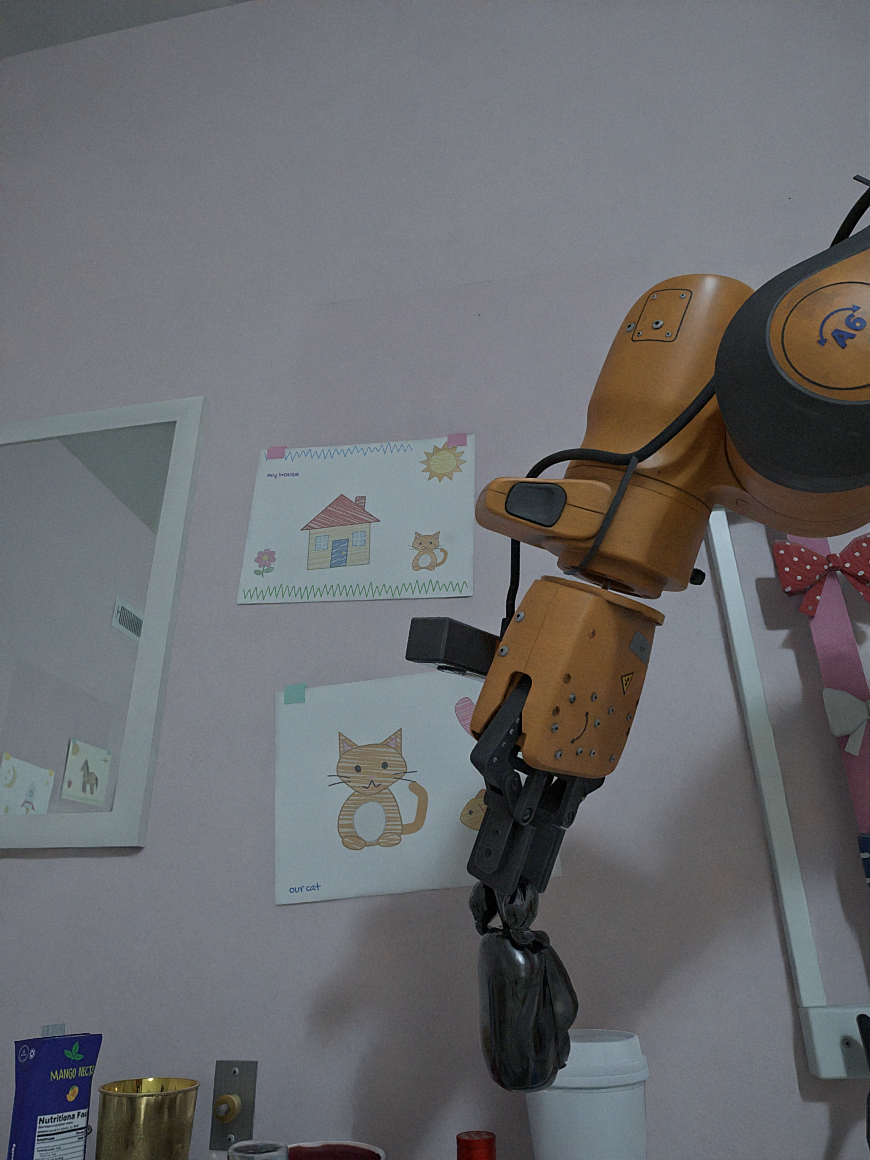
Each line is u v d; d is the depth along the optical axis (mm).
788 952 629
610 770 444
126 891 749
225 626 864
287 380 1015
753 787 695
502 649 410
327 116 1271
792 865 645
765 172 1042
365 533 886
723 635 763
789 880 641
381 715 784
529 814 408
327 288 1081
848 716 664
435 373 977
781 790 673
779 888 643
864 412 290
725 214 1018
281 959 697
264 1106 646
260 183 1219
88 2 1490
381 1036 656
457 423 936
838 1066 565
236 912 723
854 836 663
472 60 1276
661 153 1093
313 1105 640
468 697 777
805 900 632
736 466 390
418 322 1022
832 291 300
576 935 666
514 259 1045
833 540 788
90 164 1331
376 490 910
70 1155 458
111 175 1304
